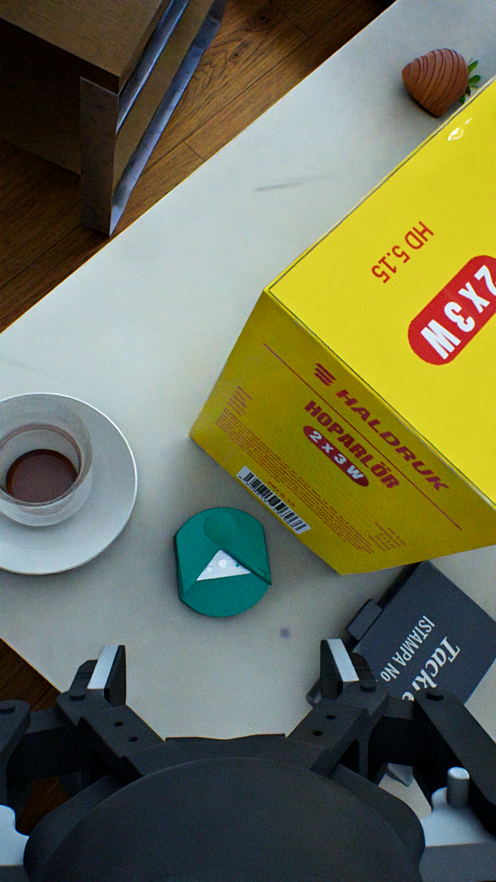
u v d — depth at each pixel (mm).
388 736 209
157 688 410
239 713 417
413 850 150
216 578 421
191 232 486
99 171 1254
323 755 166
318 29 1699
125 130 1333
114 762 171
